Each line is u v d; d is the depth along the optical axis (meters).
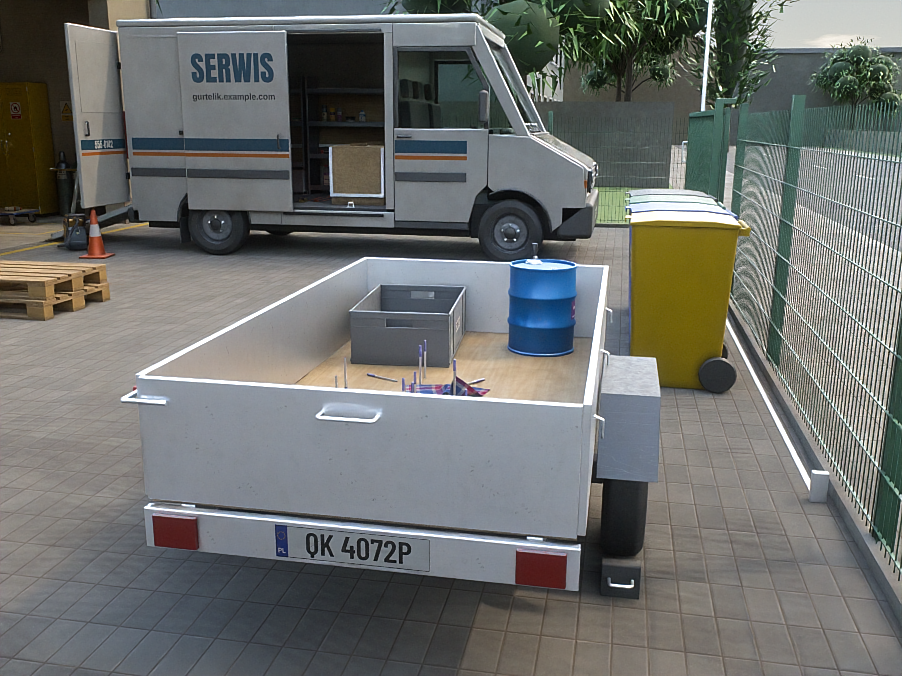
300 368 3.298
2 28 12.926
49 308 6.373
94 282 7.015
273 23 8.728
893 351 2.836
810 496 3.370
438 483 2.079
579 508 2.048
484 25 8.770
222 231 9.439
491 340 3.912
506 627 2.522
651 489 3.480
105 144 9.071
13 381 4.867
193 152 9.144
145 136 9.272
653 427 2.601
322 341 3.530
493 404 2.004
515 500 2.050
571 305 3.651
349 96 10.702
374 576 2.801
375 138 10.763
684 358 4.759
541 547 2.057
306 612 2.593
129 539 3.039
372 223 9.015
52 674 2.296
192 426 2.172
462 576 2.116
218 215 9.405
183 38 8.874
